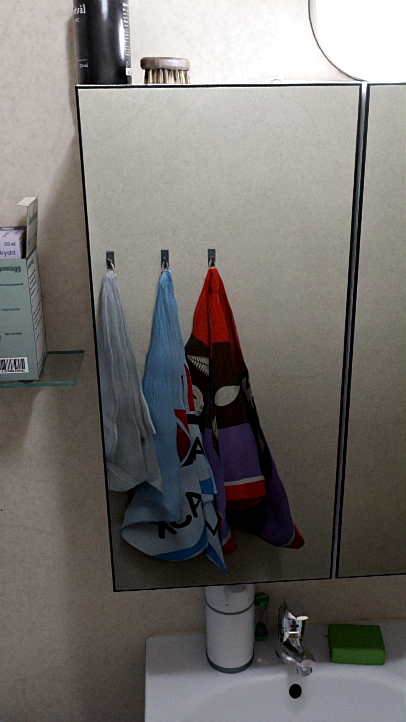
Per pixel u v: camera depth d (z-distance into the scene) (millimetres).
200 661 1181
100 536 1159
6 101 910
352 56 916
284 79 926
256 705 1152
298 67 922
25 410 1068
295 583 1224
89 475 1116
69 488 1122
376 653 1155
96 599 1204
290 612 1124
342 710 1160
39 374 929
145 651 1210
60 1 873
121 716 1304
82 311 1018
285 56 916
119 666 1261
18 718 1286
